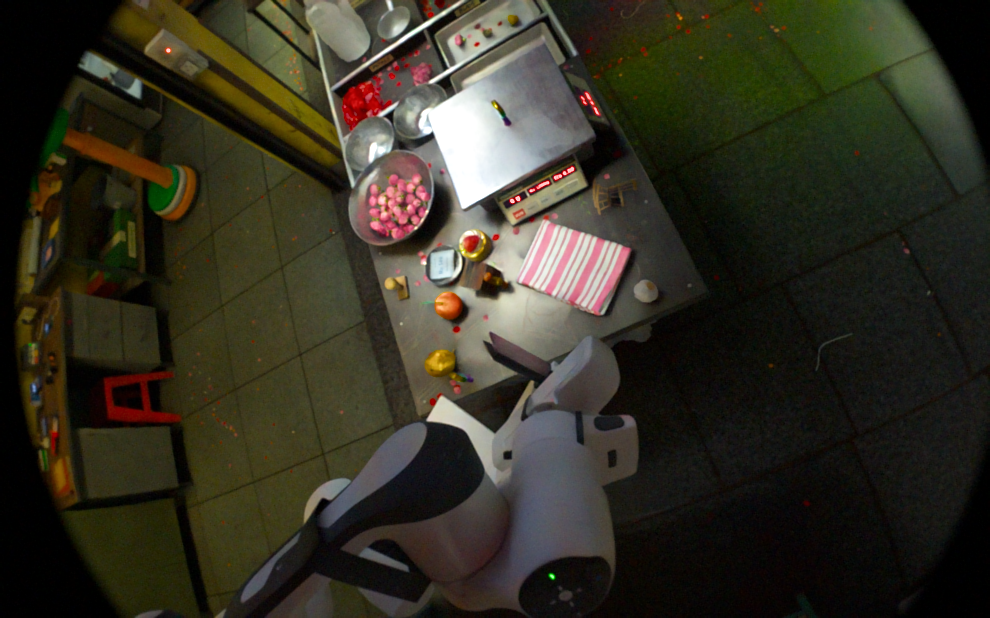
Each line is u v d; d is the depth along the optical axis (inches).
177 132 125.81
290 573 12.00
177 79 57.12
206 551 93.91
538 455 15.43
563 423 16.75
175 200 110.37
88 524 73.27
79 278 108.09
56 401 77.32
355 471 83.16
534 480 14.18
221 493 94.63
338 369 88.34
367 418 84.12
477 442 38.84
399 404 82.14
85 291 108.75
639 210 38.72
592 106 39.71
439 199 46.09
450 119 41.28
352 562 12.46
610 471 17.14
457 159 40.24
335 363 88.84
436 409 40.72
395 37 53.22
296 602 11.99
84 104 101.00
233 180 110.50
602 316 38.30
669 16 76.54
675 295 36.52
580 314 38.98
